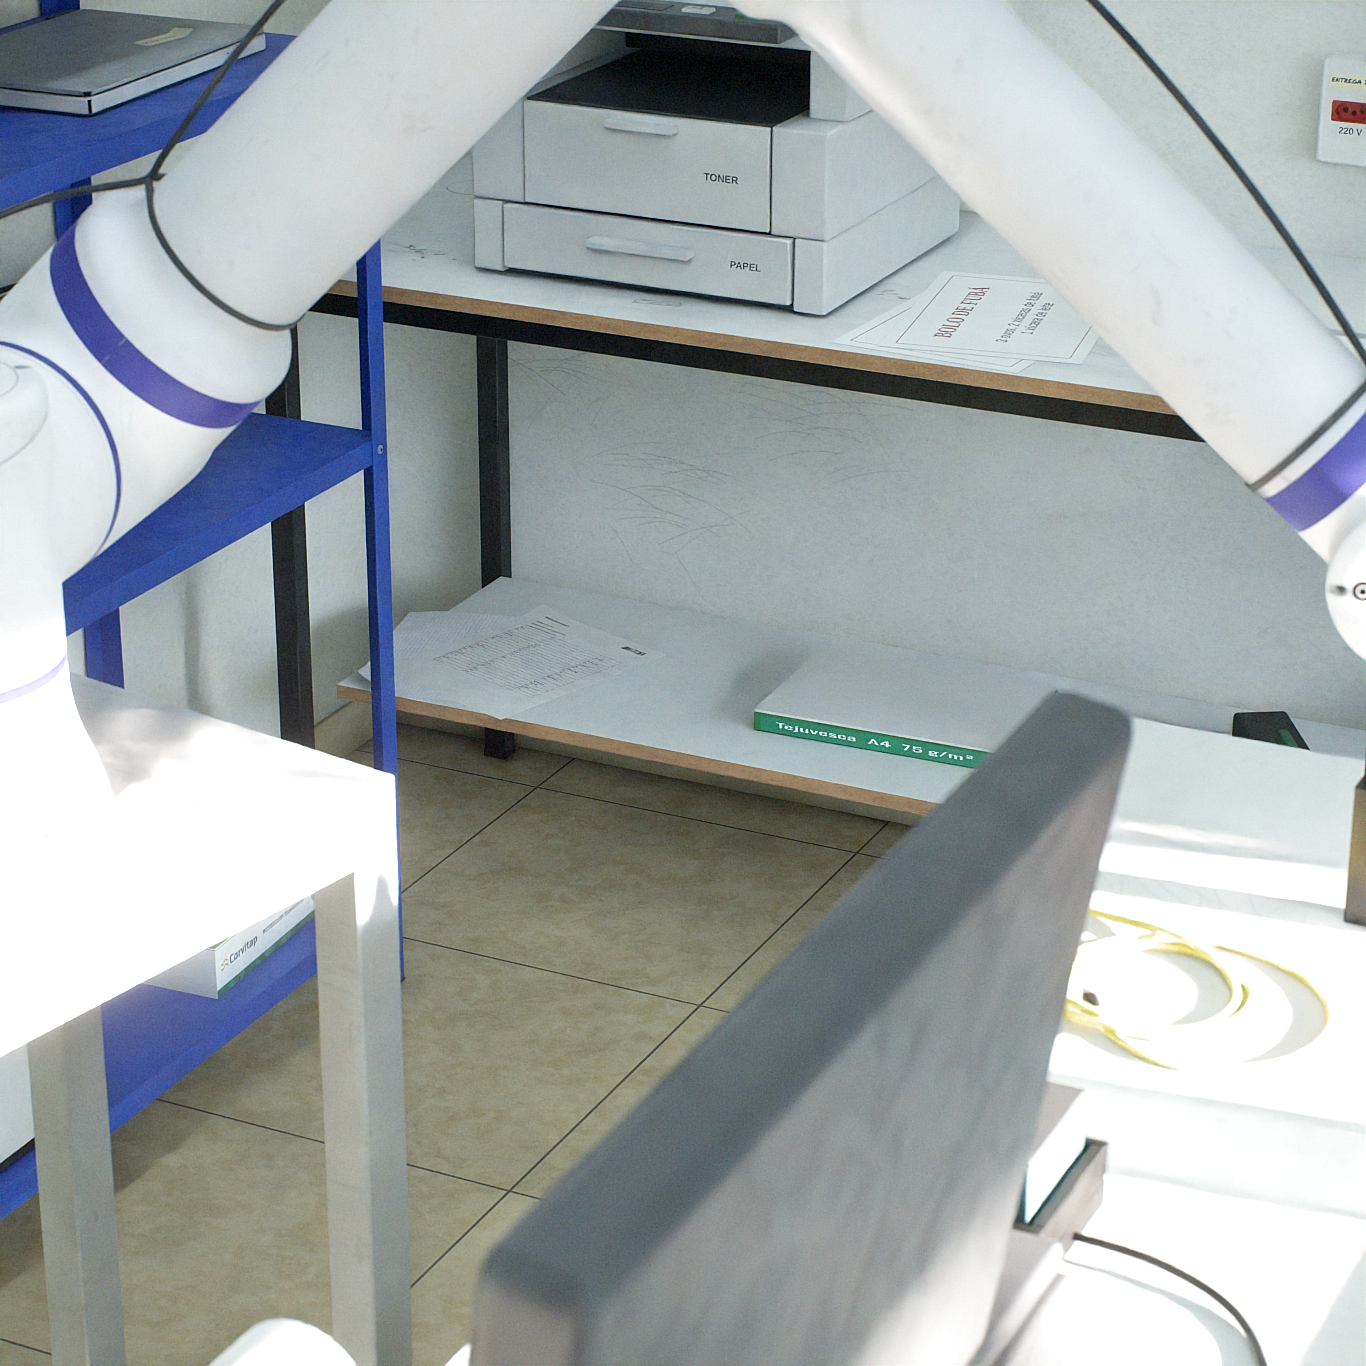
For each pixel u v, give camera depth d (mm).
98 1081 2407
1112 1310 1563
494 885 4146
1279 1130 1716
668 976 3926
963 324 3552
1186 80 3818
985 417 4072
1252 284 1752
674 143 3565
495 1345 733
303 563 3940
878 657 4068
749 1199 800
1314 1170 1680
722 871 4184
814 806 4362
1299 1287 1582
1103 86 3863
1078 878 1009
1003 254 3810
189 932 2019
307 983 3907
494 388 4301
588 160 3617
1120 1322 1554
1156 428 3397
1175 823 2055
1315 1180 1671
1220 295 1744
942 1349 1060
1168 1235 1623
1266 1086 1757
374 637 3763
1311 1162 1687
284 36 3532
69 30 3433
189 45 3369
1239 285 1748
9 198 2993
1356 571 1743
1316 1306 1567
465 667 4102
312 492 3548
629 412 4287
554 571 4420
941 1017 912
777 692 3966
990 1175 1038
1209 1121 1724
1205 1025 1808
